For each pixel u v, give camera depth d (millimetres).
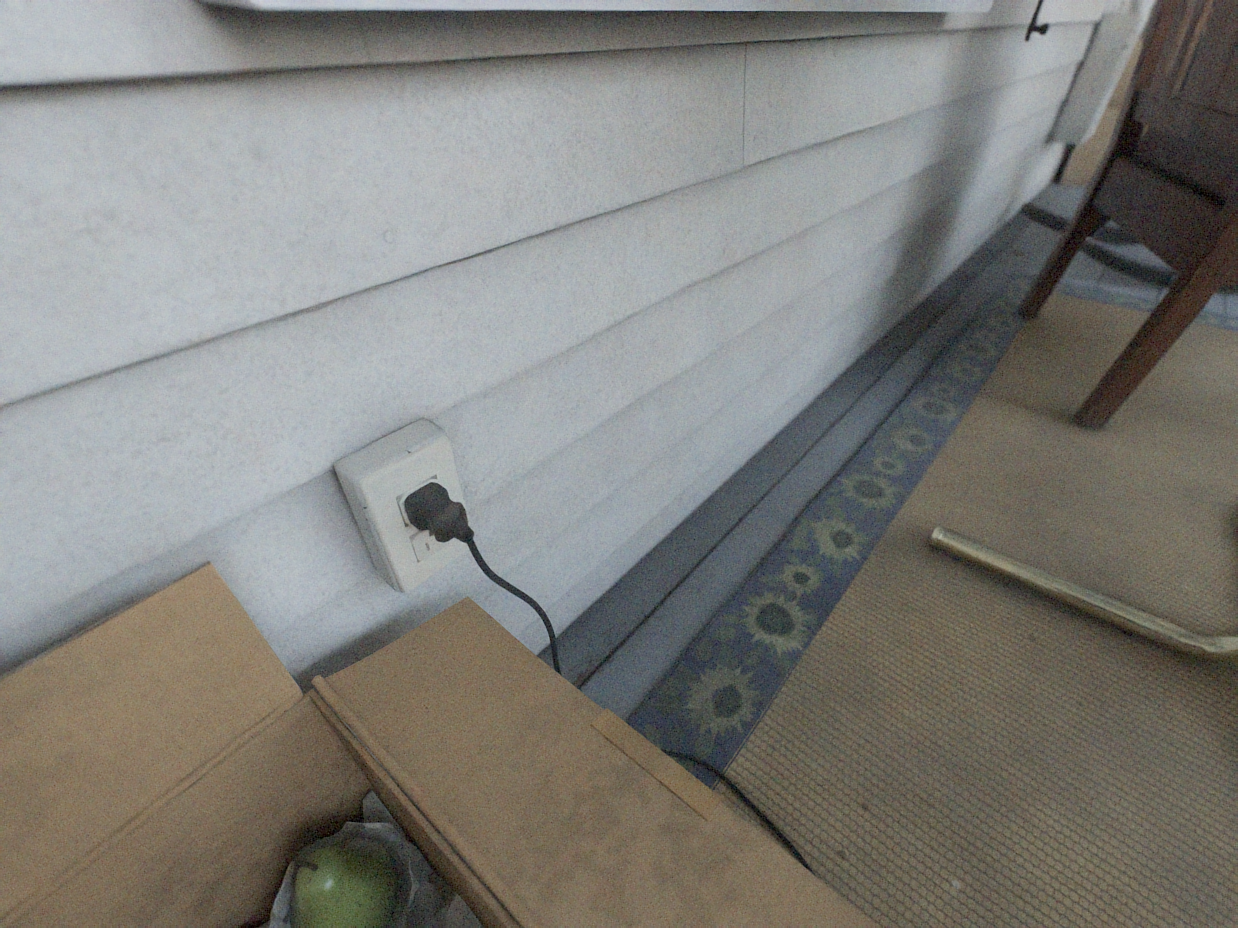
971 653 705
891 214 1070
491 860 303
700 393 766
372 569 437
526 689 410
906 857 535
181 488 311
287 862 431
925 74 905
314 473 364
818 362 1101
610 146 450
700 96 513
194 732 329
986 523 885
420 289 381
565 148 418
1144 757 605
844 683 675
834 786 585
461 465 473
